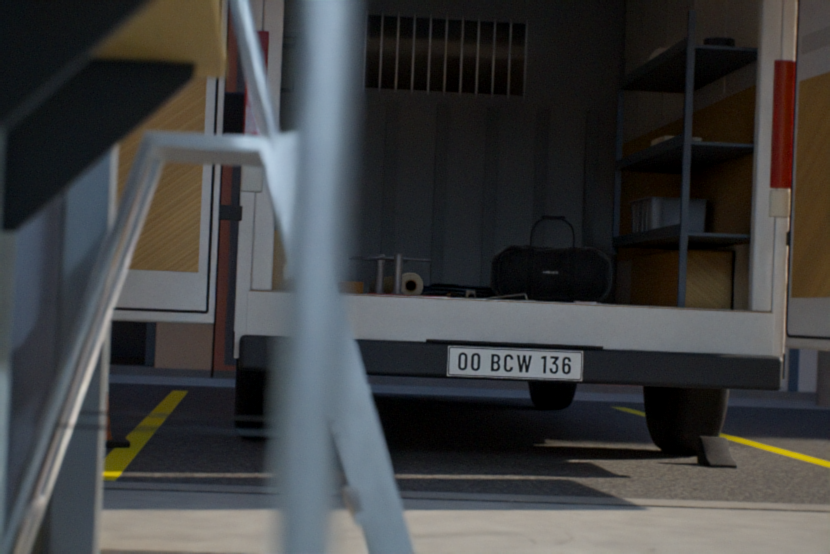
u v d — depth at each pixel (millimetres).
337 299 918
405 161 8591
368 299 5905
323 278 912
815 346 5637
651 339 5991
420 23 8605
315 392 911
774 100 6041
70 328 3198
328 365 914
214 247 5770
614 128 8688
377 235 8572
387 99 8588
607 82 8689
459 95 8612
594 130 8673
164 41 2267
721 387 5948
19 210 2428
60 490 3192
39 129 2433
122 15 1742
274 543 920
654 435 6990
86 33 1738
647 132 8108
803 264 5757
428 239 8594
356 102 8574
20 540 3060
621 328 5982
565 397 9841
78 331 2714
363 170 8571
